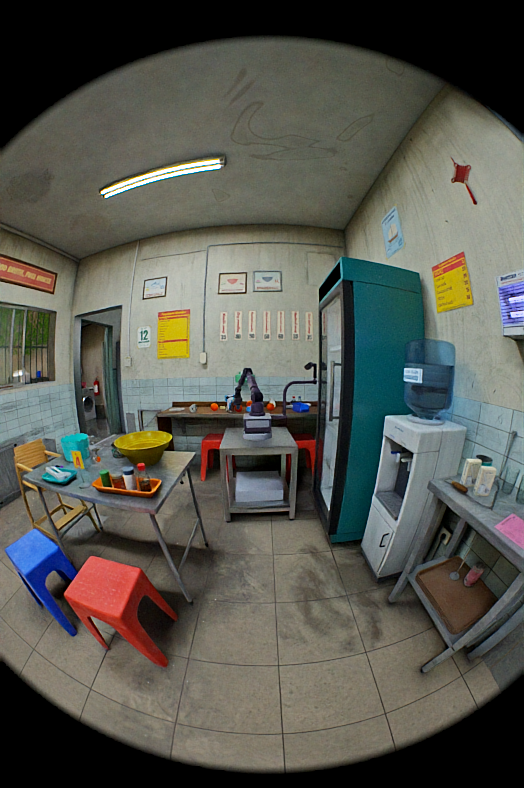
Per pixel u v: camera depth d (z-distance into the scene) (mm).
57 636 309
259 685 414
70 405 2519
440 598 516
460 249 705
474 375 801
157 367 2519
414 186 824
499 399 645
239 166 1218
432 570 686
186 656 529
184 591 831
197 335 2472
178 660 495
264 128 767
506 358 589
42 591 385
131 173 1004
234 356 2522
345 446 1248
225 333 2472
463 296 788
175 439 2668
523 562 204
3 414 1292
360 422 1227
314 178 1369
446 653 270
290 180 1427
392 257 1390
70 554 948
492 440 679
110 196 1206
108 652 396
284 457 2144
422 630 552
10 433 1386
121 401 3851
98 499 696
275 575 1132
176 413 2194
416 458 836
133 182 1109
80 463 751
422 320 1133
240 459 2723
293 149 1003
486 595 401
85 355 4879
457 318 872
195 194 1558
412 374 908
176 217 1915
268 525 1643
